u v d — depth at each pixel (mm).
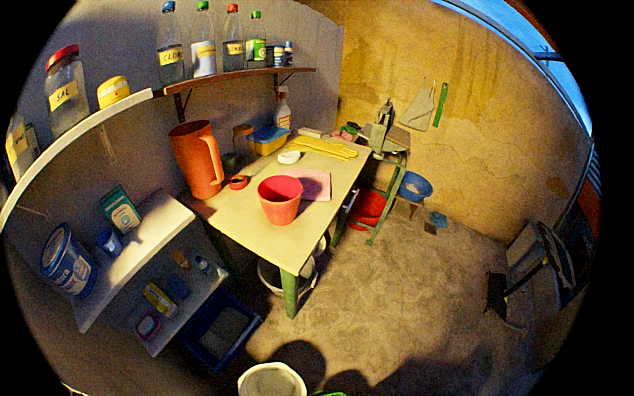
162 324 421
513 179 922
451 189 1414
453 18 527
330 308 985
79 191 224
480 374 390
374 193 1524
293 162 691
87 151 222
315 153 764
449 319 821
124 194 302
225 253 780
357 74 1297
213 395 443
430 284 1055
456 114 1037
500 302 672
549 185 584
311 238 437
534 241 701
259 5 427
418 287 1050
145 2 130
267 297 1028
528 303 599
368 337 832
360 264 1219
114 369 149
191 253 660
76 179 209
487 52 533
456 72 832
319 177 615
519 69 385
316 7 1002
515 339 425
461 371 490
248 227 455
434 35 738
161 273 554
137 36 192
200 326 816
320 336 853
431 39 777
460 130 1088
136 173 384
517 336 432
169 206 414
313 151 775
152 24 202
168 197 440
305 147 791
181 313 470
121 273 251
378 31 956
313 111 1207
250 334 825
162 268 556
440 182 1451
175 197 543
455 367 535
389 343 785
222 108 578
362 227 1396
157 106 365
